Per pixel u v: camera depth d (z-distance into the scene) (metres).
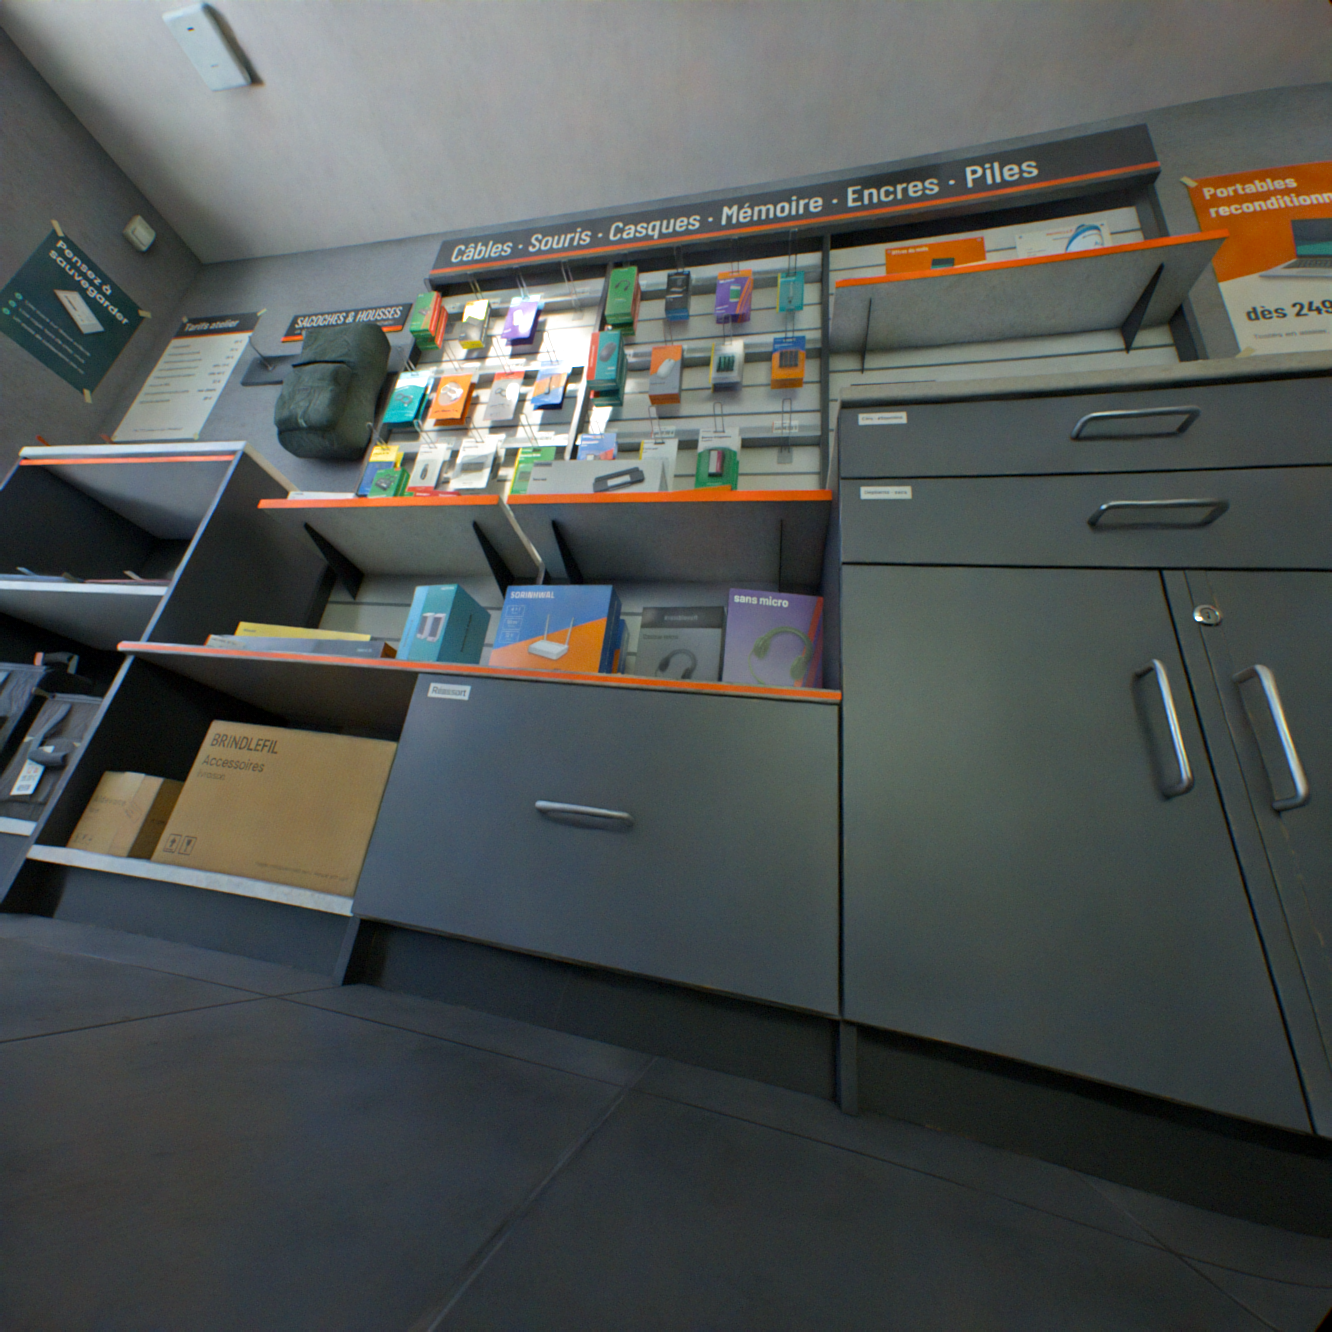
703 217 1.678
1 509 1.437
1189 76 1.515
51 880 0.947
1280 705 0.589
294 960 0.805
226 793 0.919
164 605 1.153
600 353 1.420
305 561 1.481
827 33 1.526
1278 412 0.748
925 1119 0.594
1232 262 1.328
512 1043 0.611
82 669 1.602
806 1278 0.293
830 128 1.694
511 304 1.718
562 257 1.752
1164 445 0.762
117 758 1.037
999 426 0.827
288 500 1.267
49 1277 0.216
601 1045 0.670
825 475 1.259
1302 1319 0.350
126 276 2.177
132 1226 0.251
